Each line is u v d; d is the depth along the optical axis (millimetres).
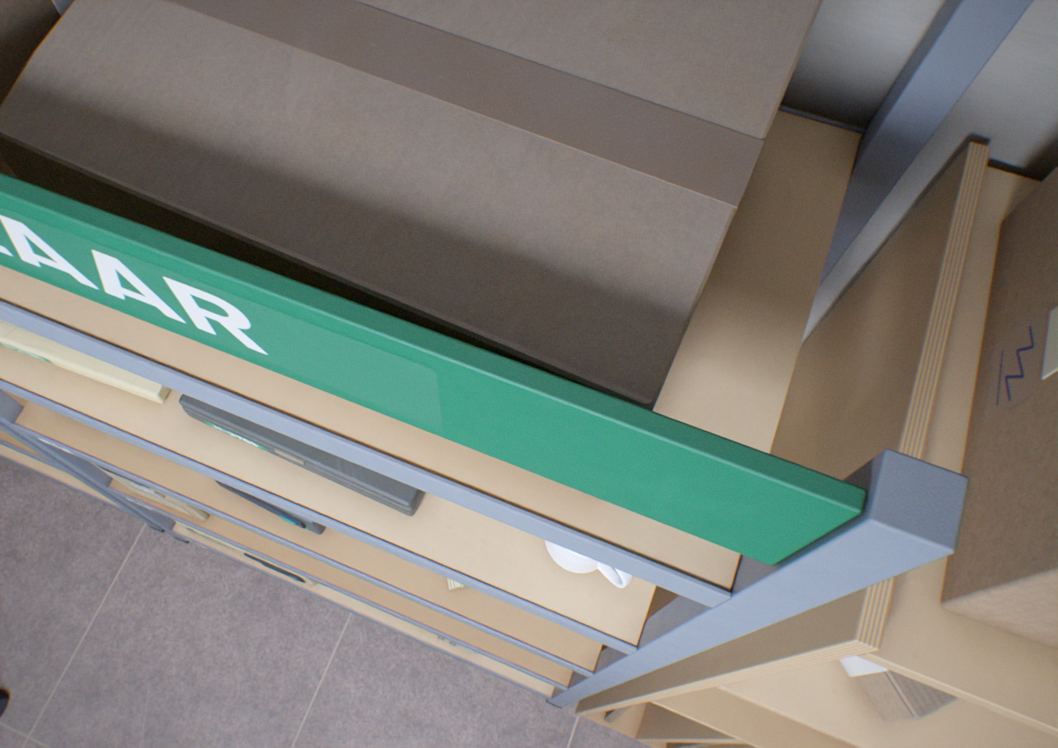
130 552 2313
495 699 2129
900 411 600
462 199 482
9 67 584
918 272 675
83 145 513
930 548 362
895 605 559
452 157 493
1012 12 530
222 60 529
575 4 533
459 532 961
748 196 683
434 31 529
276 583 2263
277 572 2135
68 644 2227
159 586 2274
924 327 614
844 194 680
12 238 515
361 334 422
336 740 2109
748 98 500
